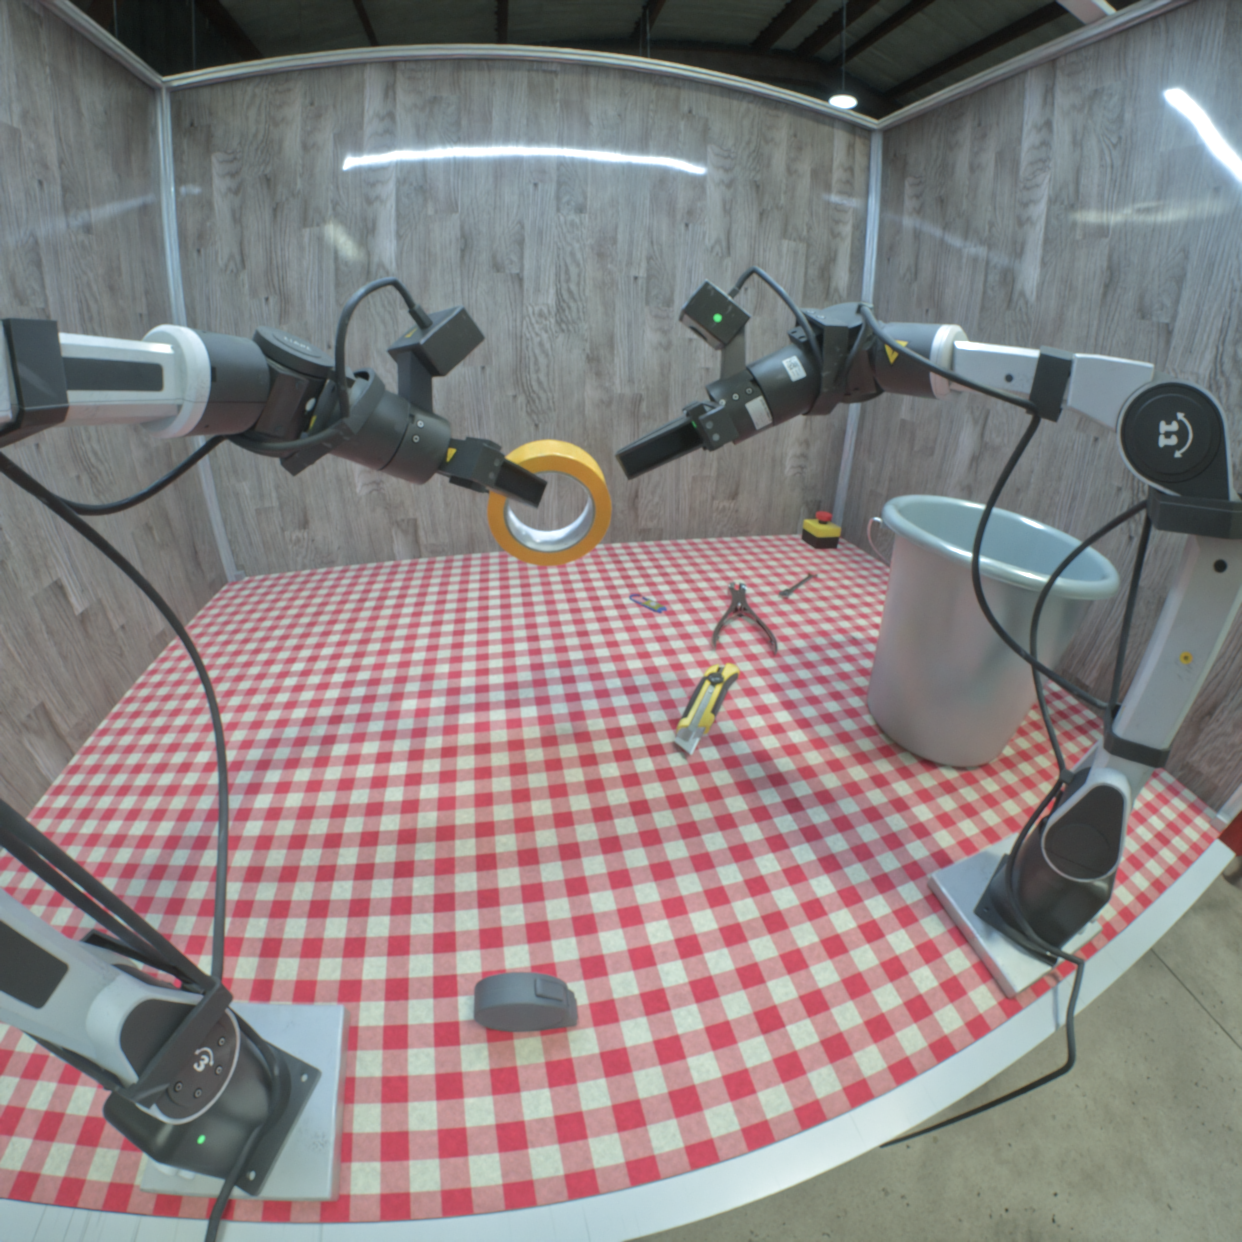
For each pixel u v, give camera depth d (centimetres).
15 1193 11.1
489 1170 20.3
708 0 306.7
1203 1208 32.0
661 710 63.0
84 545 50.3
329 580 94.9
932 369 27.0
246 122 54.9
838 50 380.1
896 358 31.7
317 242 70.3
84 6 91.6
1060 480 62.7
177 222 59.6
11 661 36.7
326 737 55.2
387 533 100.8
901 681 53.3
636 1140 22.5
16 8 20.4
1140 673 23.8
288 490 90.8
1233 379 34.3
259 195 62.5
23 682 38.2
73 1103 16.5
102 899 11.7
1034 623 35.7
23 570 39.2
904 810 47.5
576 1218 18.3
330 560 100.1
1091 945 30.1
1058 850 27.5
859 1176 52.6
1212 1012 58.9
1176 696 21.0
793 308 34.5
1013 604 40.1
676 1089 25.6
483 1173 20.1
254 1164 16.7
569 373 94.6
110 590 55.9
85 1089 17.6
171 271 62.6
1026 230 56.3
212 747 51.1
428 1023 28.7
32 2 21.6
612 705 63.6
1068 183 46.5
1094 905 26.4
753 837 45.6
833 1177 53.2
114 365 13.8
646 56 376.4
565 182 75.9
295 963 30.8
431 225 74.5
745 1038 28.7
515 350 90.0
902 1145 55.9
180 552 75.7
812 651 75.8
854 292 97.4
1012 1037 25.5
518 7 293.4
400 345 32.3
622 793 50.7
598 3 303.3
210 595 86.1
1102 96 36.3
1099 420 21.8
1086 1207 38.8
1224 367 35.0
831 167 82.0
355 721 58.3
